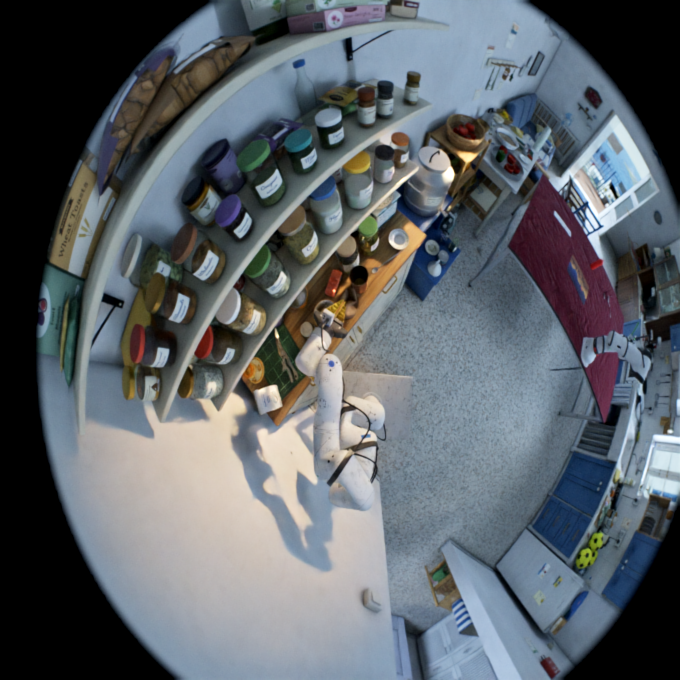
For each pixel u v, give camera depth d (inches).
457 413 69.89
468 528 66.03
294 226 18.54
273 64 4.49
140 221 8.24
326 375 24.08
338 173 23.91
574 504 46.55
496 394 70.29
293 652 7.55
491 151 44.84
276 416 36.72
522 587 41.10
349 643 11.59
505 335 71.99
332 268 38.82
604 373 41.87
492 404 70.01
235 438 26.85
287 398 36.99
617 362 42.11
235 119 10.36
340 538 28.51
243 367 24.09
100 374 7.93
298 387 37.14
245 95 9.04
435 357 71.41
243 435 29.16
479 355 71.43
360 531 34.32
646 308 40.51
